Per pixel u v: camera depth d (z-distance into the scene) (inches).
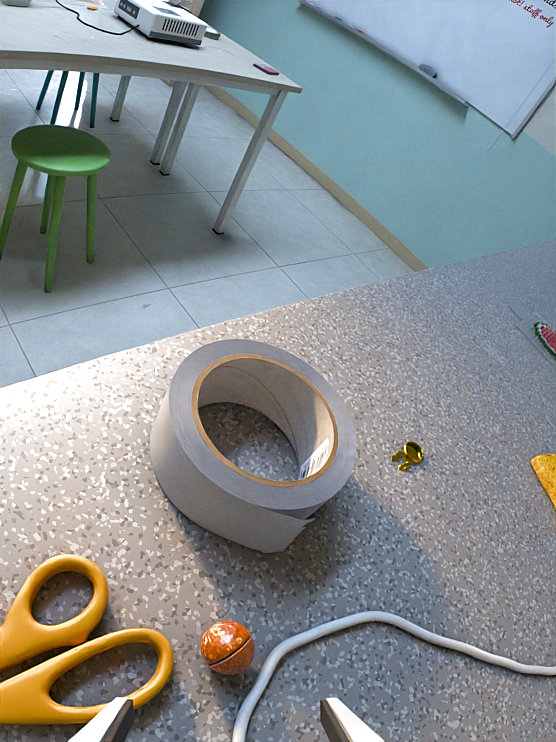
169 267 71.05
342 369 15.00
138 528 9.07
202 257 76.17
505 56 77.32
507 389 18.95
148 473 9.95
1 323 51.60
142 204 78.93
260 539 9.39
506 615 11.38
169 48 52.54
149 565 8.68
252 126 126.59
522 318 24.86
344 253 98.01
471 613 11.00
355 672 8.88
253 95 123.56
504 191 87.62
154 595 8.35
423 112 93.58
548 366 22.47
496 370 19.55
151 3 52.16
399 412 14.86
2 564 7.45
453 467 14.30
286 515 9.02
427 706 8.90
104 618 7.68
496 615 11.26
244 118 128.11
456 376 17.75
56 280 59.58
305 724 7.79
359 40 97.24
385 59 94.87
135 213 76.39
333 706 4.79
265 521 8.83
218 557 9.40
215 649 7.41
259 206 95.78
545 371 21.91
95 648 6.87
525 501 14.79
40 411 9.70
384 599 10.32
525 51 74.40
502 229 90.43
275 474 11.36
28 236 62.40
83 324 57.02
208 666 7.88
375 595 10.30
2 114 80.19
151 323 62.12
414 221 103.66
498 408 17.67
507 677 10.10
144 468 9.98
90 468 9.42
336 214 109.45
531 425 18.03
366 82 100.02
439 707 8.97
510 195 87.05
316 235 97.91
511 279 28.26
